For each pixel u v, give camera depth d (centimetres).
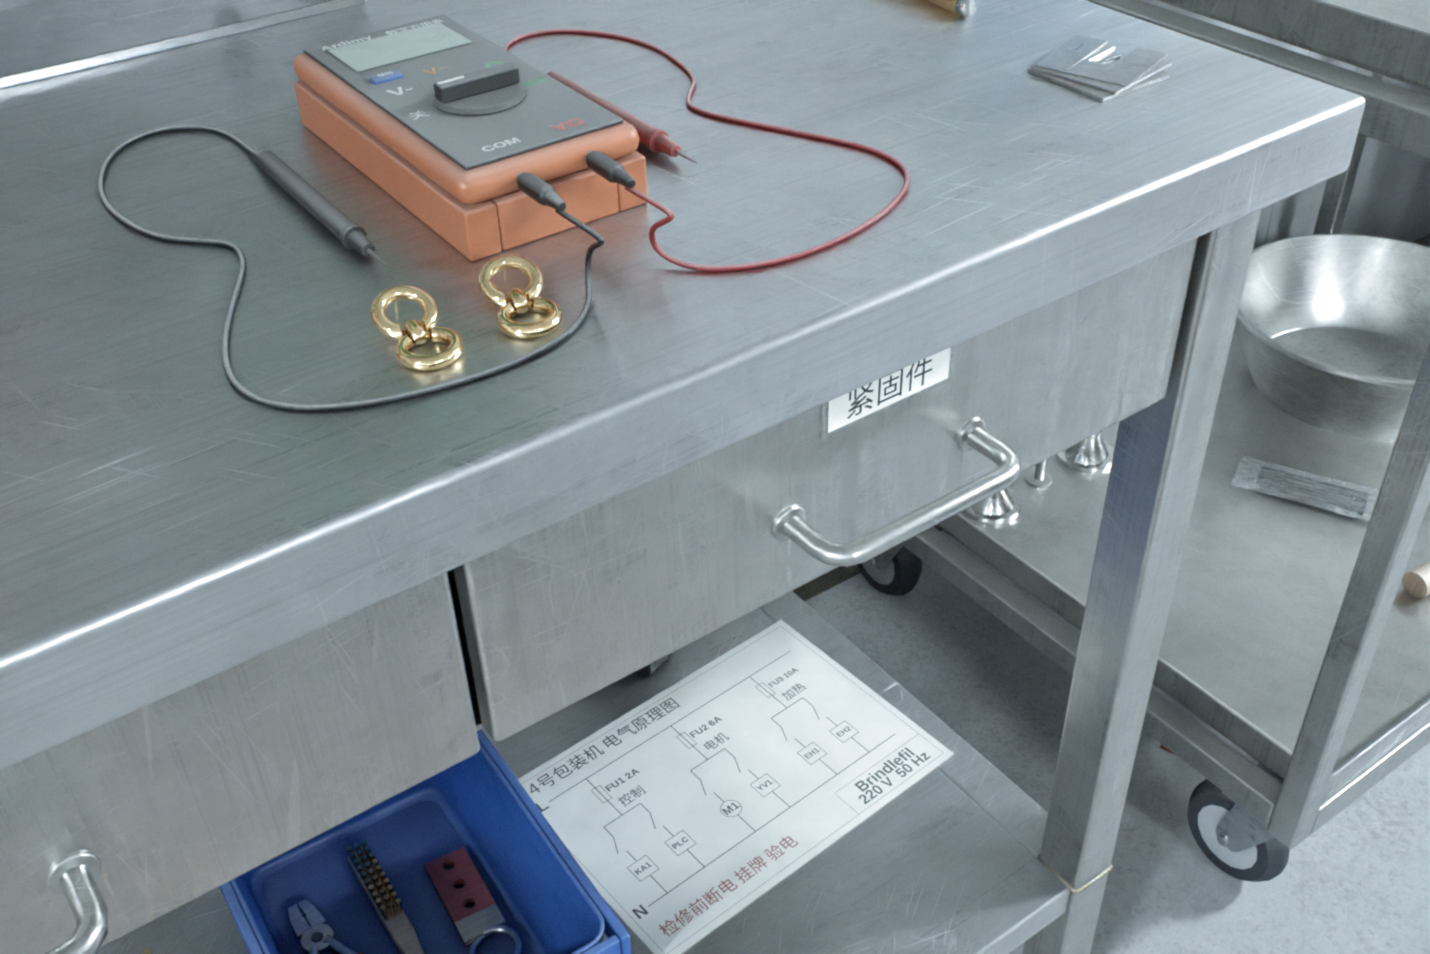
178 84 72.8
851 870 105.1
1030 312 65.2
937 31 76.2
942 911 102.0
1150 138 64.7
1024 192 60.6
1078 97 68.7
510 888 102.7
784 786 111.5
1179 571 136.0
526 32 77.6
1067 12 78.1
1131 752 96.6
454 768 106.4
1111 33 75.4
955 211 59.4
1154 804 134.3
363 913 102.6
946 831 107.7
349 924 101.9
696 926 101.4
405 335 51.4
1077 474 148.5
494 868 104.7
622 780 112.4
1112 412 73.9
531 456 47.2
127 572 42.1
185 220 60.4
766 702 118.7
